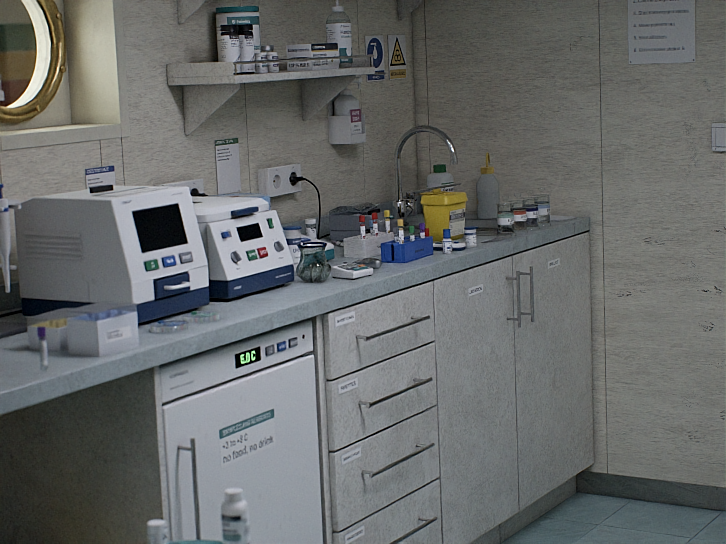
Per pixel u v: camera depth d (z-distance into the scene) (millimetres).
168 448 3009
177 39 3915
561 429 4593
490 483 4195
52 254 3202
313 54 4121
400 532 3776
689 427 4640
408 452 3794
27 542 3214
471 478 4095
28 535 3209
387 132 4840
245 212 3478
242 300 3415
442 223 4259
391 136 4862
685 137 4510
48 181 3531
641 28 4530
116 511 3064
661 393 4672
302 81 4401
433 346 3882
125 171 3762
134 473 3022
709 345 4567
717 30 4411
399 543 3774
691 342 4596
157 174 3869
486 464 4169
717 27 4410
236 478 3209
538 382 4437
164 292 3180
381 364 3662
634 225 4637
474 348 4077
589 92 4651
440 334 3910
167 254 3207
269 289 3555
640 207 4618
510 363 4271
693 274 4560
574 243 4618
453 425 3993
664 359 4650
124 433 3021
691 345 4597
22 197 3461
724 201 4476
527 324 4356
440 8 4879
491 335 4161
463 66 4866
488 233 4767
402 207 4708
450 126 4923
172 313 3217
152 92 3838
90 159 3651
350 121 4502
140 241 3143
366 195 4747
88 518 3108
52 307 3225
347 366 3529
